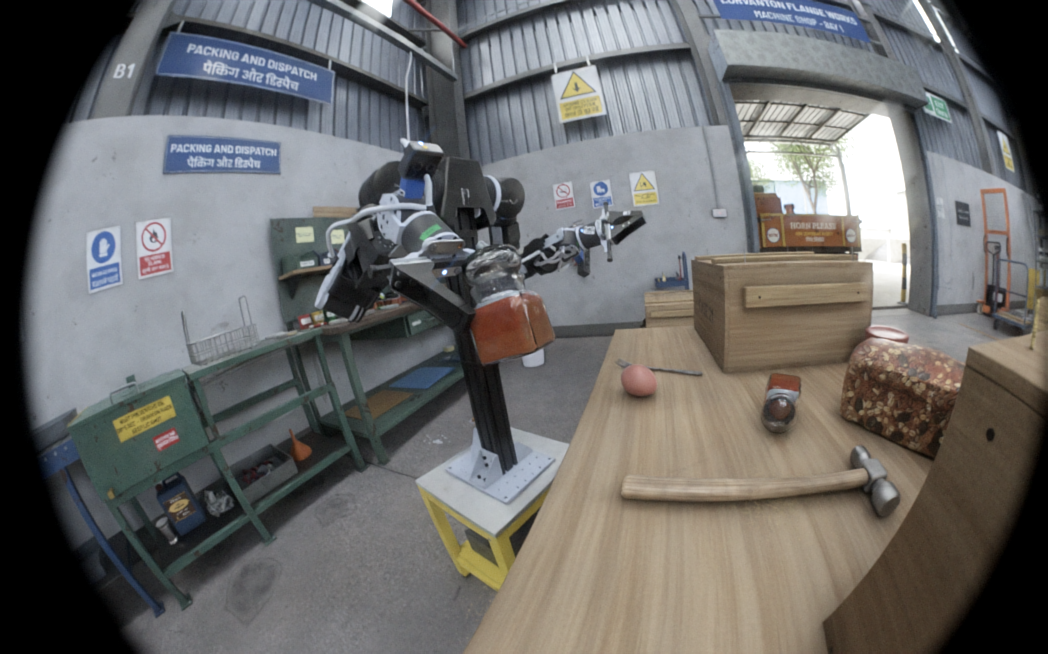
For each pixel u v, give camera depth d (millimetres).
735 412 426
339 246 2003
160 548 365
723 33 1864
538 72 3291
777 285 487
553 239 703
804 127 5173
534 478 704
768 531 202
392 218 313
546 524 289
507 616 181
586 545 252
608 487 333
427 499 726
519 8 3200
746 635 114
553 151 3314
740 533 214
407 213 325
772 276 494
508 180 679
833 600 99
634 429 448
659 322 2090
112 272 459
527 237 3706
